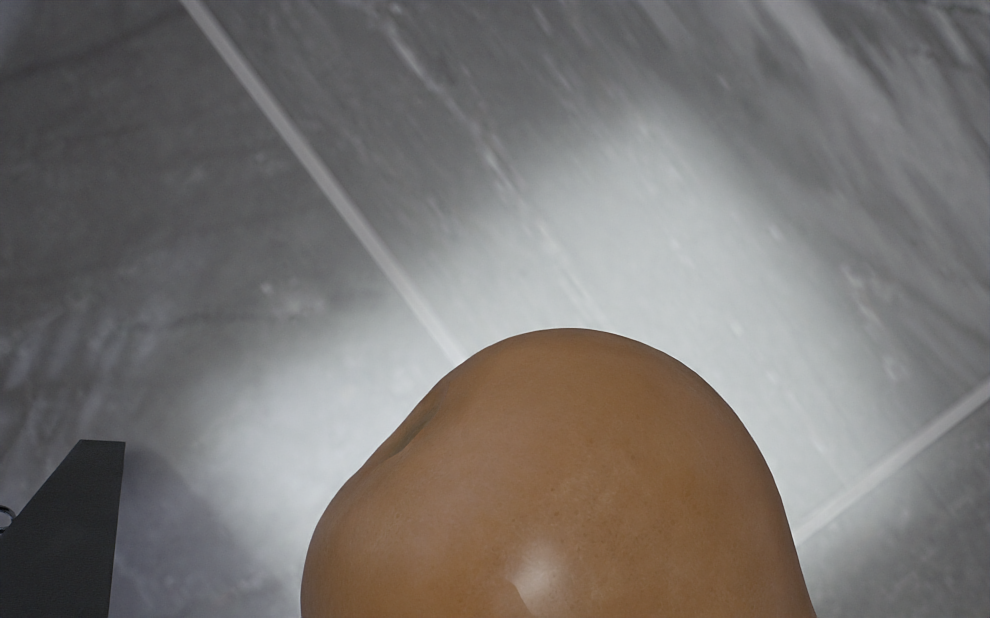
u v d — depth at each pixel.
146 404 0.343
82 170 0.345
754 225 0.349
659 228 0.348
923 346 0.349
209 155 0.346
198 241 0.345
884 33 0.352
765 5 0.351
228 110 0.346
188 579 0.342
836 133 0.350
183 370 0.344
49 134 0.345
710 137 0.349
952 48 0.352
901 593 0.346
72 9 0.346
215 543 0.342
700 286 0.348
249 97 0.347
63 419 0.342
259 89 0.347
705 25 0.350
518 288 0.347
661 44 0.350
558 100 0.349
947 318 0.349
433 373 0.345
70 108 0.345
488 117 0.348
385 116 0.347
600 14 0.350
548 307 0.347
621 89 0.349
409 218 0.347
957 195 0.351
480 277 0.347
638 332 0.347
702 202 0.349
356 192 0.346
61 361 0.343
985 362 0.349
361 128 0.347
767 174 0.349
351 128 0.347
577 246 0.347
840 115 0.351
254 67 0.347
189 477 0.343
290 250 0.345
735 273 0.348
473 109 0.348
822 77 0.351
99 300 0.344
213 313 0.344
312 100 0.347
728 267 0.348
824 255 0.349
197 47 0.347
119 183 0.345
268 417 0.344
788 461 0.347
